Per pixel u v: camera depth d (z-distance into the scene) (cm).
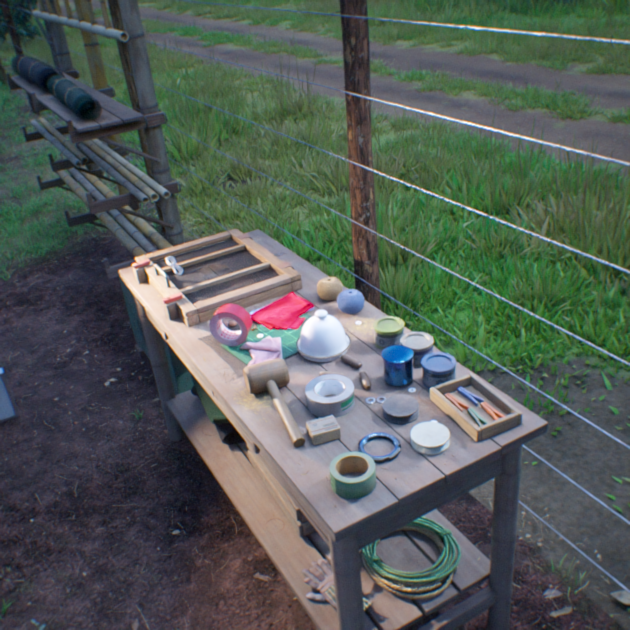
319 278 242.6
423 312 378.6
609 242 403.7
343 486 147.1
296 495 170.1
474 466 156.1
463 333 347.5
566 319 354.7
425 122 705.6
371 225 261.1
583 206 494.6
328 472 156.3
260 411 178.5
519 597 215.4
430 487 151.0
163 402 287.9
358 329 209.9
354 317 216.5
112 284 441.6
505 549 185.6
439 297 380.0
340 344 196.0
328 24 1506.7
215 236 270.6
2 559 248.2
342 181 569.0
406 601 192.4
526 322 354.4
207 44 1449.1
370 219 259.7
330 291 223.6
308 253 452.1
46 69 424.9
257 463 238.3
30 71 450.2
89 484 279.0
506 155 601.9
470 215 493.2
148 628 217.6
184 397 287.8
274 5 1972.4
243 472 244.5
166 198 357.1
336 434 165.1
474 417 165.6
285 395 183.6
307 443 165.7
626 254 411.1
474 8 1396.3
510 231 436.9
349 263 434.7
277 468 161.6
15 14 1610.9
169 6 2294.7
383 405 171.7
